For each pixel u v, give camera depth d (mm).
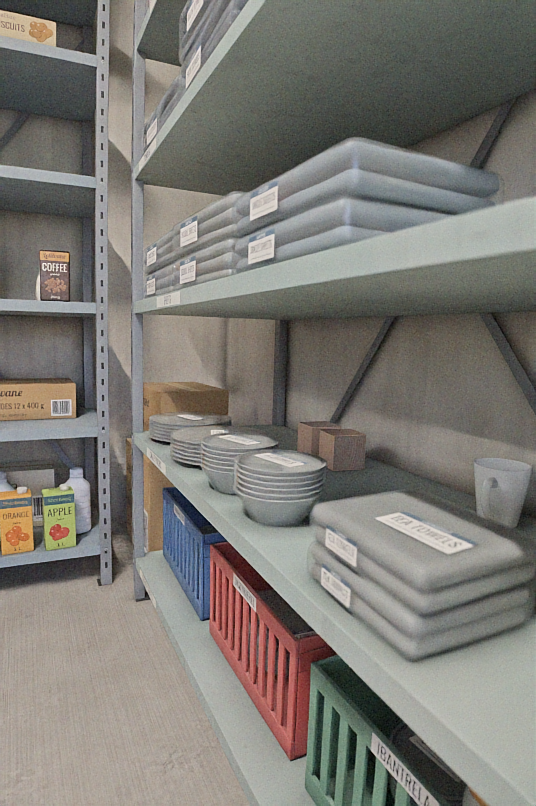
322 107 919
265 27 677
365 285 539
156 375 2089
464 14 629
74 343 1937
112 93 1872
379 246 435
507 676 434
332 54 740
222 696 948
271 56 751
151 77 1923
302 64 771
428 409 1095
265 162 1228
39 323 1874
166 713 1082
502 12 619
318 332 1500
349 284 534
